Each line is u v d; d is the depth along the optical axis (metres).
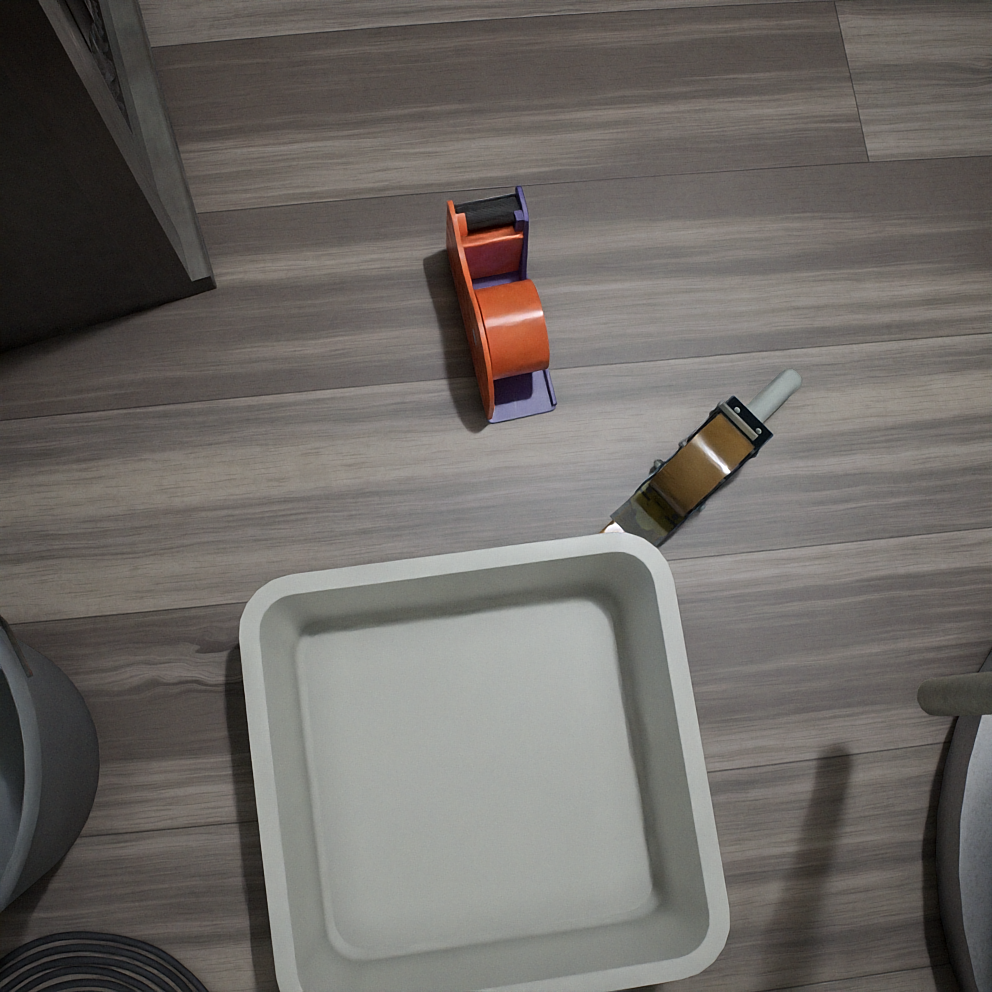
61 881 0.868
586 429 0.963
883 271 1.005
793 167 1.023
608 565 0.867
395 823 0.885
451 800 0.890
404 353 0.970
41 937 0.855
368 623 0.917
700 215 1.009
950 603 0.944
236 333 0.968
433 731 0.901
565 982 0.765
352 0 1.042
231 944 0.864
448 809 0.889
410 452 0.952
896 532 0.955
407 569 0.821
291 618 0.867
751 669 0.925
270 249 0.986
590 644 0.921
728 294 0.994
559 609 0.926
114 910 0.865
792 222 1.011
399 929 0.868
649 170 1.016
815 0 1.063
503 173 1.010
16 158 0.693
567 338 0.979
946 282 1.006
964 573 0.950
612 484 0.953
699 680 0.922
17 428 0.943
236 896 0.872
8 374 0.952
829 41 1.053
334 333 0.972
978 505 0.963
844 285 1.001
